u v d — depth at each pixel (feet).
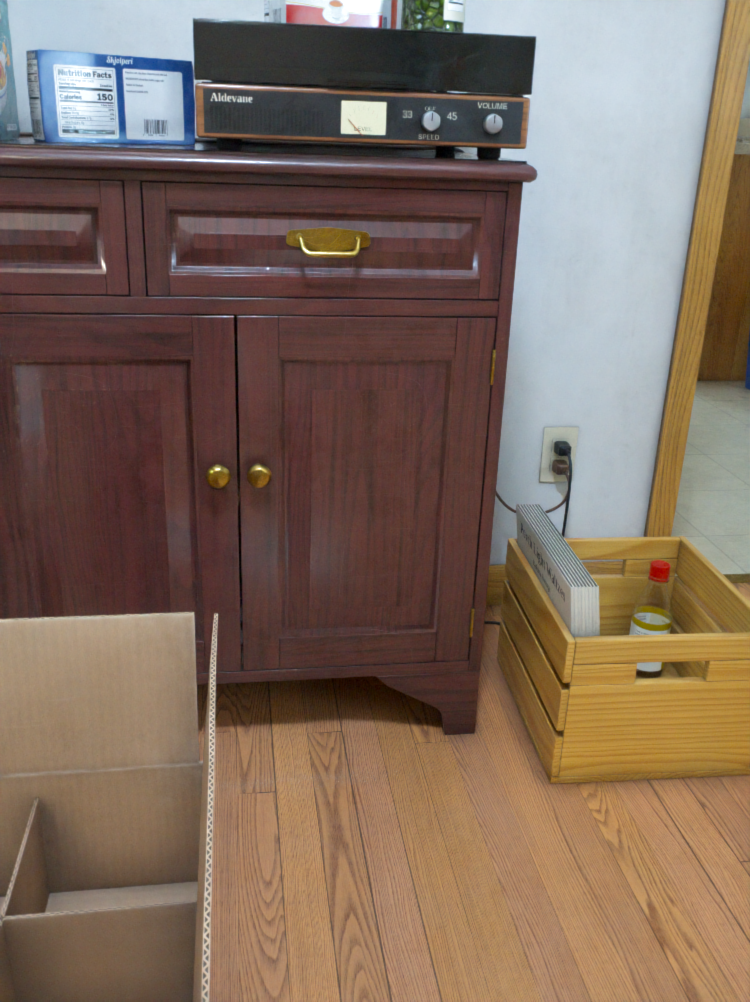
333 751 4.874
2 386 4.021
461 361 4.279
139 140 4.192
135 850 2.611
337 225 3.997
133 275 3.932
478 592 4.739
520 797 4.591
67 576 4.389
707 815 4.518
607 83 5.319
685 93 5.402
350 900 3.942
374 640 4.755
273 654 4.698
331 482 4.408
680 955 3.739
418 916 3.875
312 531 4.487
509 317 4.236
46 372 4.047
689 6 5.232
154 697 2.466
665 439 6.133
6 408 4.058
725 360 12.564
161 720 2.487
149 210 3.848
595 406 6.039
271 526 4.442
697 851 4.287
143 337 4.033
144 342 4.041
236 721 5.087
